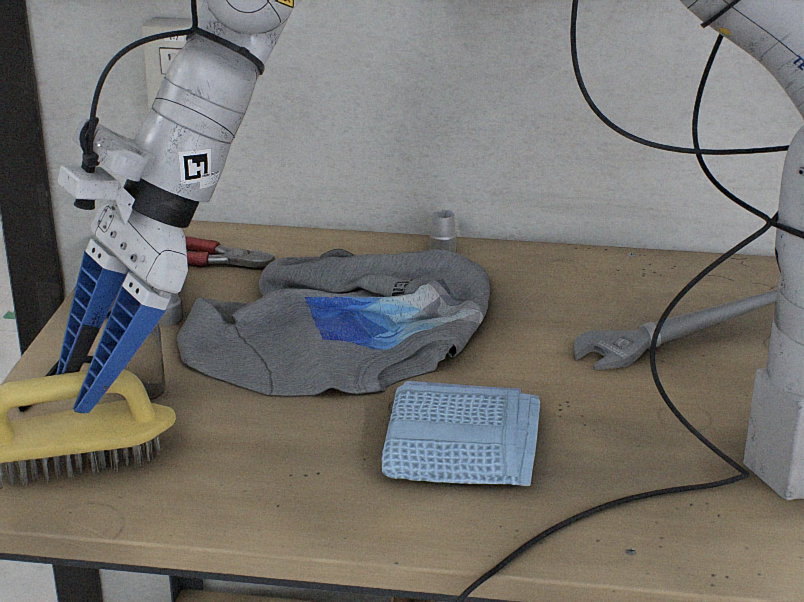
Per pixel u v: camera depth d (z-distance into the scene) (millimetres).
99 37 1575
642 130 1535
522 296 1473
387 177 1605
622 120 1533
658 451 1217
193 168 1103
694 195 1562
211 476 1183
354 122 1579
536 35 1503
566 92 1528
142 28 1519
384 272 1460
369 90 1559
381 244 1584
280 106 1583
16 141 1635
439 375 1330
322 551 1094
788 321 1104
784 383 1125
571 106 1534
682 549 1097
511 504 1149
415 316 1395
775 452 1154
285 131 1596
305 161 1610
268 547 1098
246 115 1594
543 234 1611
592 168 1564
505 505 1147
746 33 1074
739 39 1085
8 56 1586
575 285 1495
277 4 1067
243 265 1525
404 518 1132
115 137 1092
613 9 1478
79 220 1689
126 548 1107
